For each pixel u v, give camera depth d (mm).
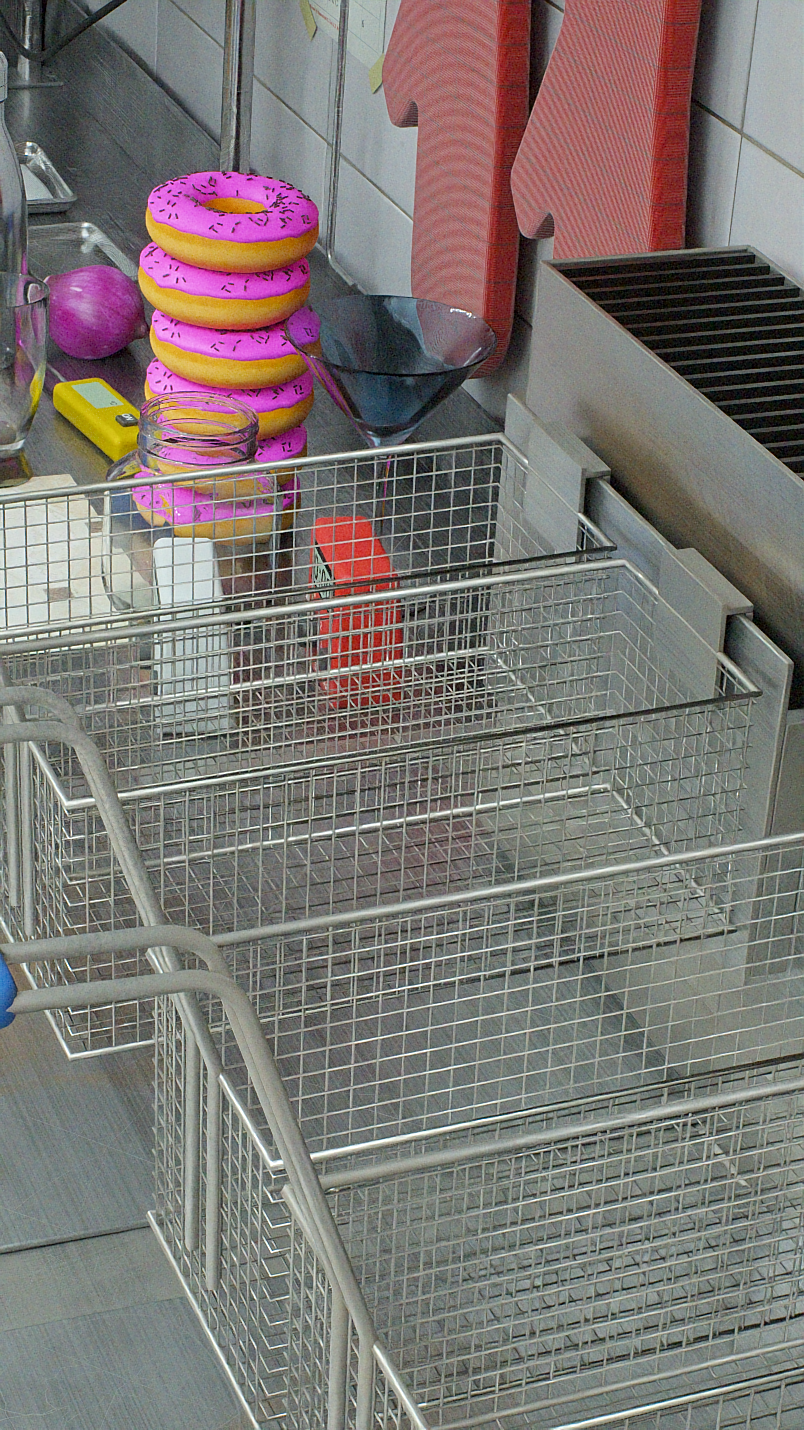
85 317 2143
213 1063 1048
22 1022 1403
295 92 2240
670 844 1423
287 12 2235
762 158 1596
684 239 1644
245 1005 853
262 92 2307
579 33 1687
